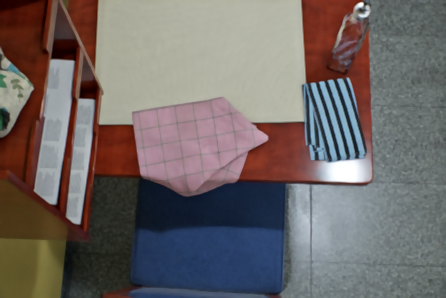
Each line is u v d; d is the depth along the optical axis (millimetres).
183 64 1615
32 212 1078
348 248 2239
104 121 1569
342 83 1591
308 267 2219
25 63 1022
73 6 1668
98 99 1435
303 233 2253
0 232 1308
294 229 2257
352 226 2261
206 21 1650
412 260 2228
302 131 1571
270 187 1807
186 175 1535
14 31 1039
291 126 1575
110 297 1327
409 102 2397
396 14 2503
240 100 1586
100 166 1544
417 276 2212
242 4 1665
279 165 1546
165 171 1539
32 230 1267
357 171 1543
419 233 2255
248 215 1782
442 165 2327
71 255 2202
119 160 1548
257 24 1647
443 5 2515
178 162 1544
